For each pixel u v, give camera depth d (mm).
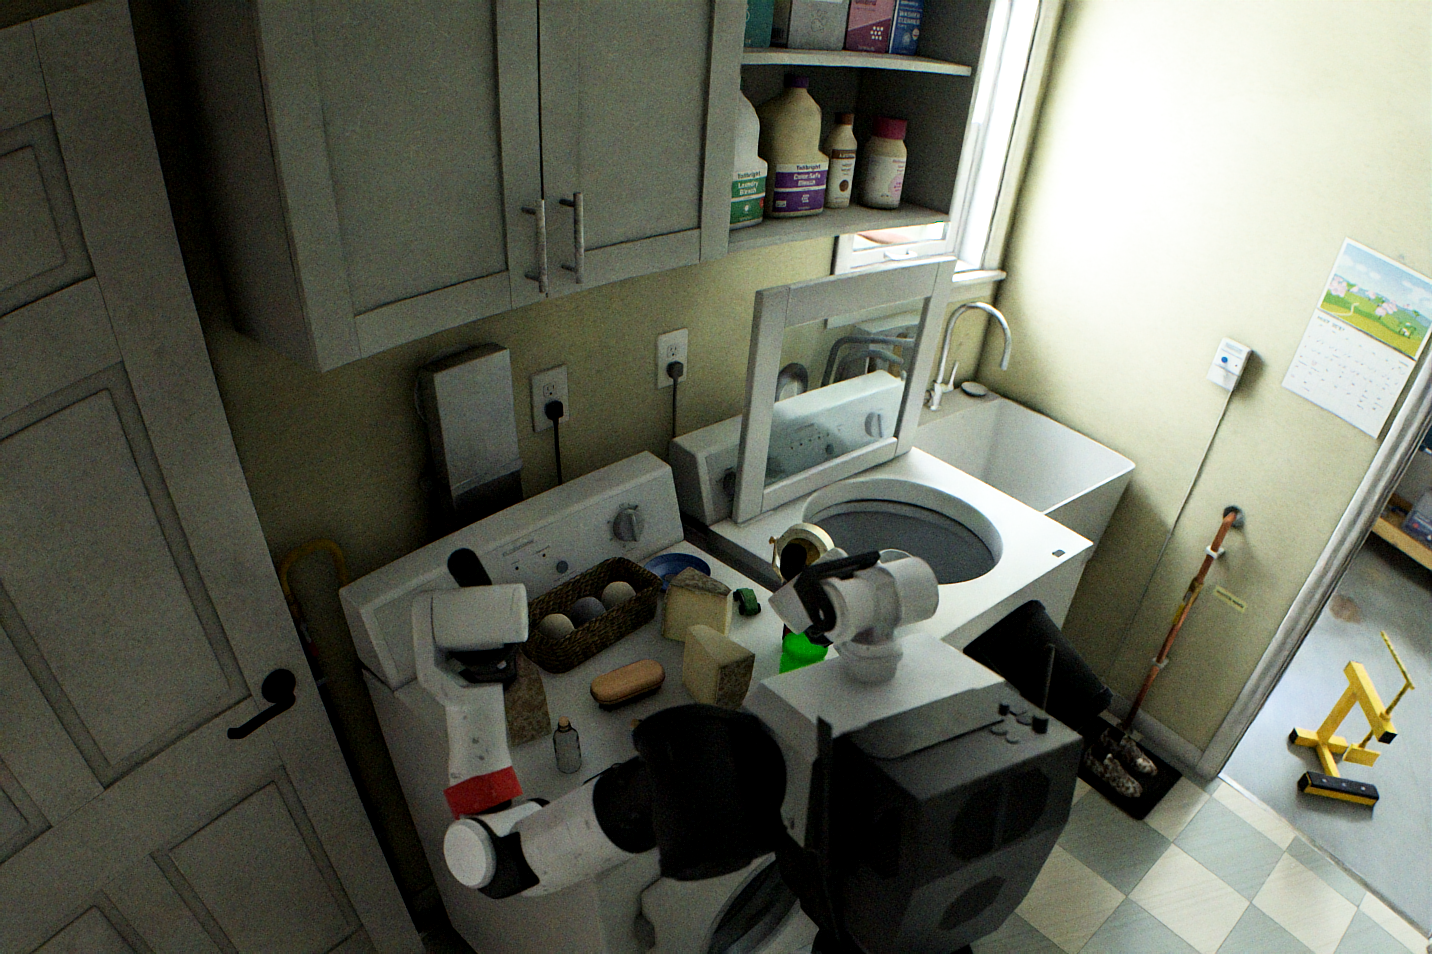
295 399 1144
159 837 1349
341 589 1335
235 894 1575
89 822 1213
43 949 1266
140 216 706
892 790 779
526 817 942
